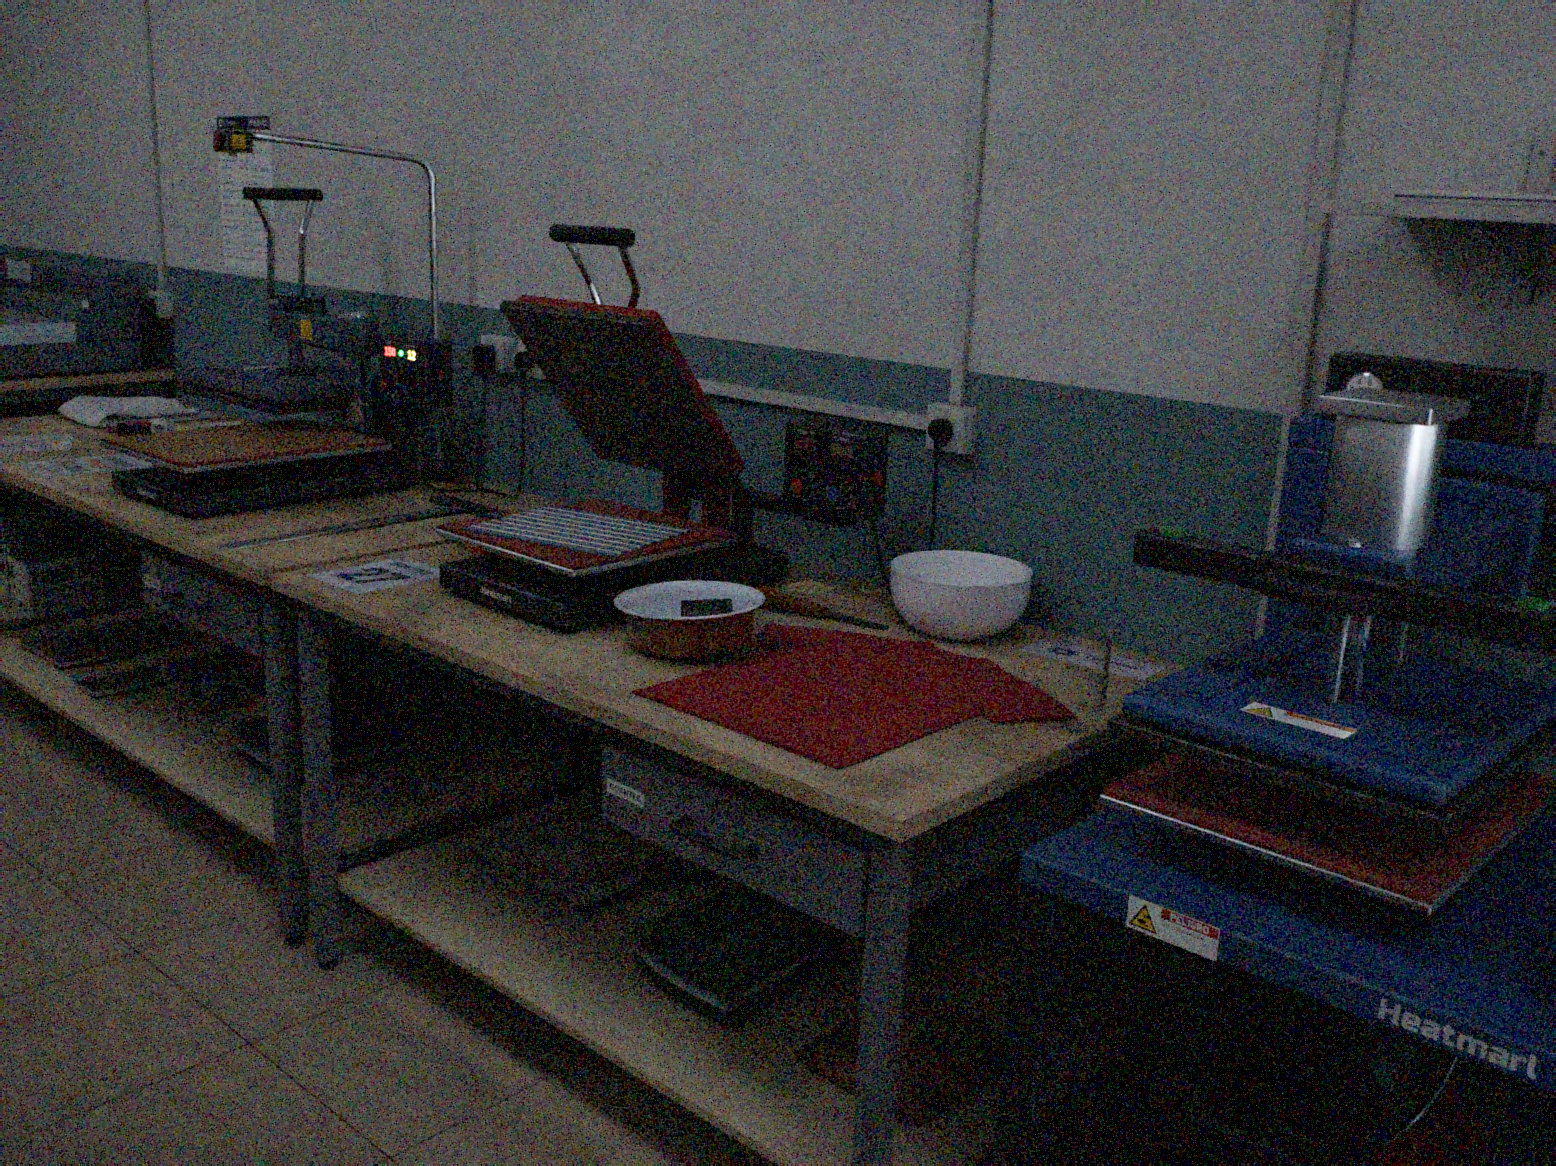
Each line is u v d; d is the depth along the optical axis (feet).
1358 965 4.846
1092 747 6.714
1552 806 6.227
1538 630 4.738
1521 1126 6.962
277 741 9.310
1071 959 8.608
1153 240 7.492
